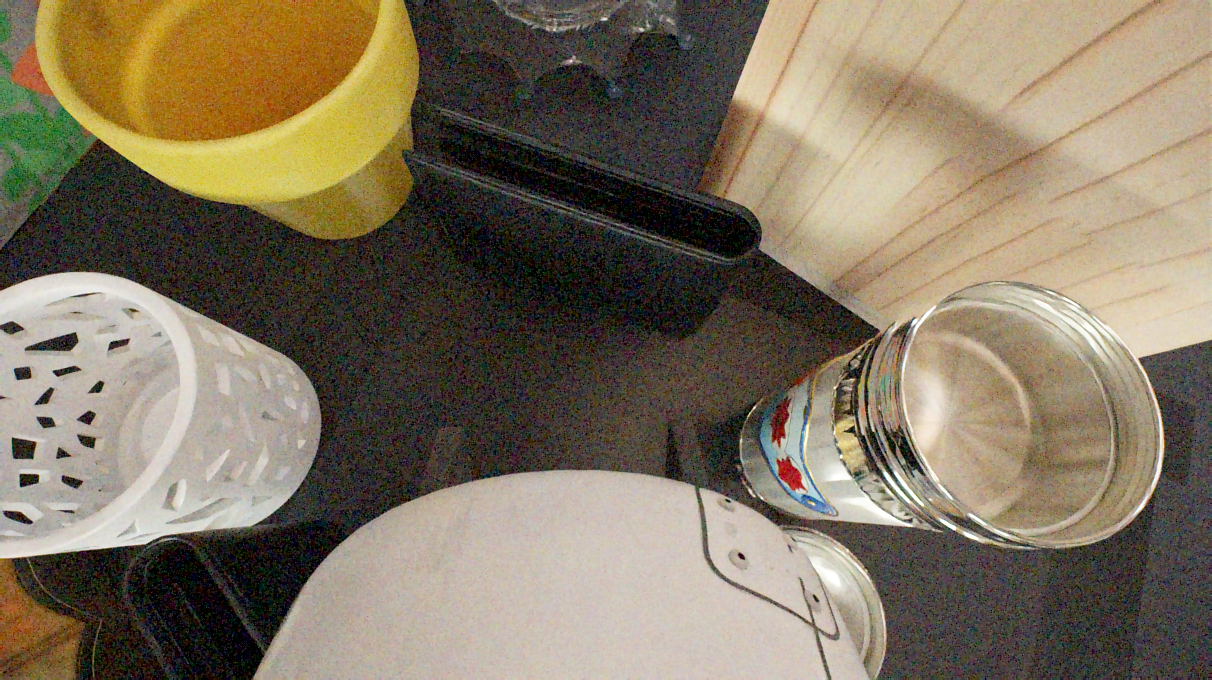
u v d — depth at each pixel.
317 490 0.224
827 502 0.165
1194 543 0.235
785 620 0.060
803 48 0.164
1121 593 0.228
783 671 0.054
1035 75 0.132
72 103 0.159
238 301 0.244
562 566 0.059
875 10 0.143
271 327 0.241
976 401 0.140
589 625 0.053
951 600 0.224
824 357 0.250
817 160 0.196
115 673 0.183
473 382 0.239
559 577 0.058
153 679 0.196
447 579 0.059
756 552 0.067
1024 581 0.228
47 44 0.165
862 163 0.185
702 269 0.176
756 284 0.258
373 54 0.169
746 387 0.245
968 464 0.136
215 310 0.242
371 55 0.169
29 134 0.237
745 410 0.242
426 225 0.258
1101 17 0.116
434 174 0.178
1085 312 0.119
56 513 0.177
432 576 0.059
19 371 0.231
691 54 0.294
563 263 0.205
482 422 0.235
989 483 0.135
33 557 0.186
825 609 0.067
